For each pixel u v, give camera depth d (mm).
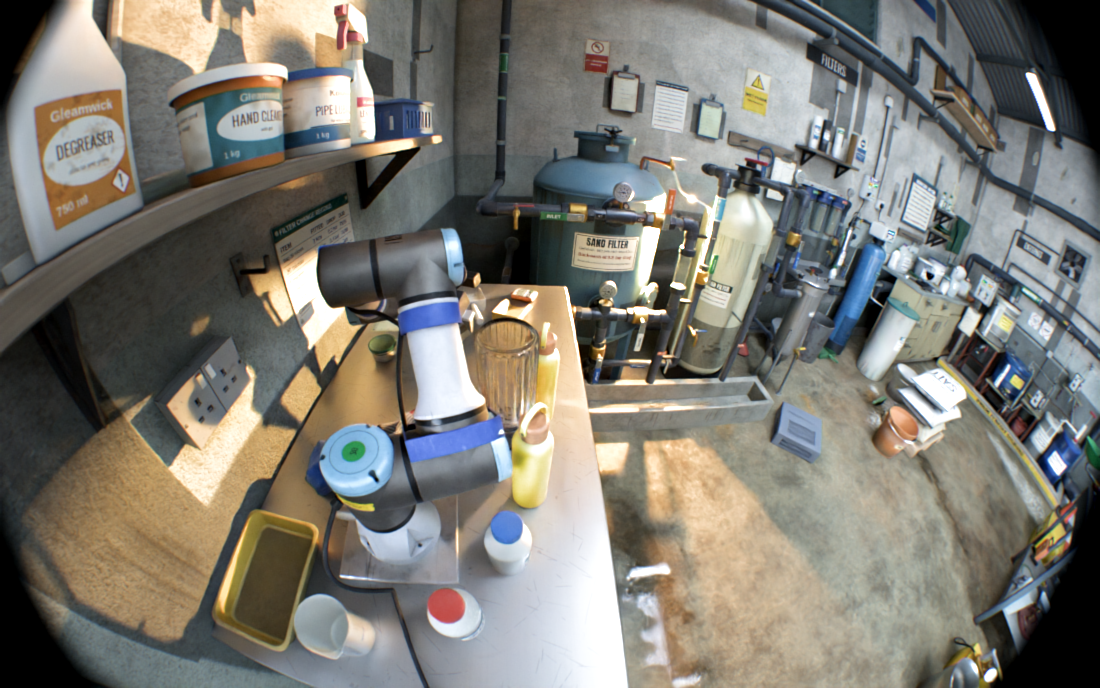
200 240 301
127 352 187
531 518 463
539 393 580
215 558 261
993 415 1253
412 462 321
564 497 498
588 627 318
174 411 234
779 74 1448
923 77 1125
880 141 1566
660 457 1523
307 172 290
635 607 910
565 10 1343
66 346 78
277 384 496
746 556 1032
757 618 788
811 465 1393
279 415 494
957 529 711
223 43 229
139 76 124
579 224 1350
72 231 61
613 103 1635
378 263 332
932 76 1080
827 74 1376
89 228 74
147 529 164
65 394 95
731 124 1680
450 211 1865
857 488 1201
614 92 1599
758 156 1723
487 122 1709
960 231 1729
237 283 389
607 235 1351
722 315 1627
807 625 696
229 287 371
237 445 372
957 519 762
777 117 1616
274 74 186
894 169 1670
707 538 1133
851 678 415
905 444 1211
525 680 254
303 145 308
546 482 449
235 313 388
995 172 1252
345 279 320
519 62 1518
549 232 1456
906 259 1964
